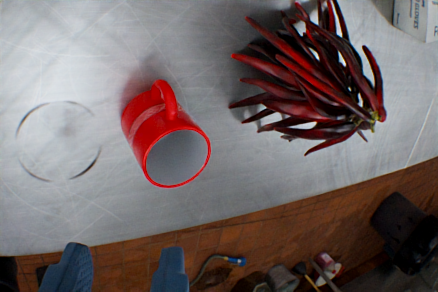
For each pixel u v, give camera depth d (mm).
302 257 3011
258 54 487
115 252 1866
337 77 411
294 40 448
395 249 3077
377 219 3267
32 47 332
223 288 2640
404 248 2867
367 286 3706
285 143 614
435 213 5003
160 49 414
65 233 485
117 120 436
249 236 2400
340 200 2782
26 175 406
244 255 2507
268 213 2359
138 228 552
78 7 337
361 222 3275
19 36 316
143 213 540
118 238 542
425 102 814
